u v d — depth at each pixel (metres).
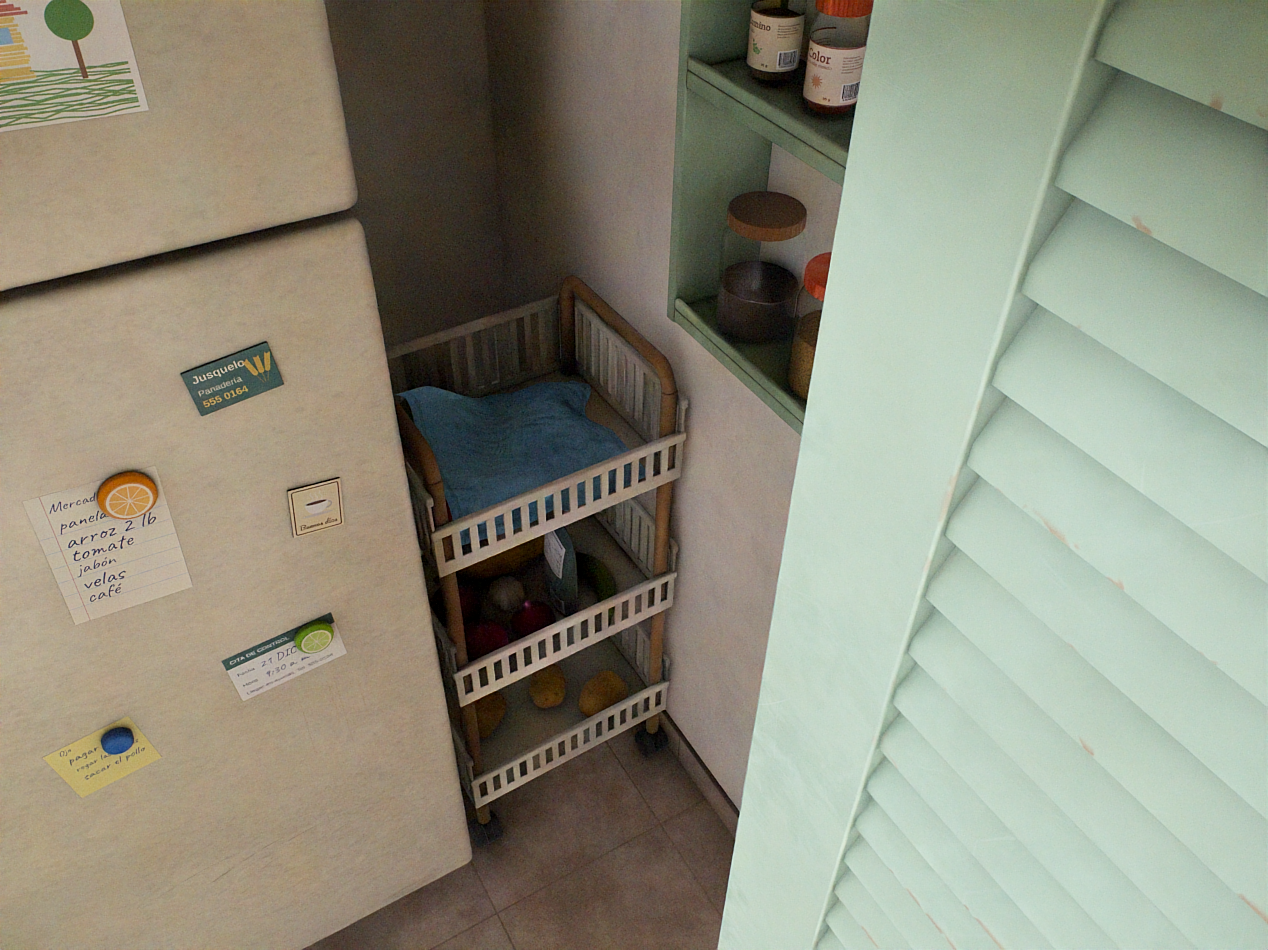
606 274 1.465
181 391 0.888
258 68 0.766
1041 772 0.284
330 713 1.236
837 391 0.302
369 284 0.923
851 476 0.311
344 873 1.452
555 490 1.295
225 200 0.811
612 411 1.520
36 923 1.187
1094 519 0.240
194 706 1.114
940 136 0.235
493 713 1.714
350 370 0.964
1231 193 0.188
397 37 1.486
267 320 0.890
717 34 0.919
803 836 0.426
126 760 1.108
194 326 0.859
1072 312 0.224
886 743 0.350
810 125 0.841
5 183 0.725
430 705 1.327
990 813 0.321
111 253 0.790
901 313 0.267
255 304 0.876
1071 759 0.278
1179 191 0.195
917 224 0.251
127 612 0.995
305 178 0.834
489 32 1.536
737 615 1.465
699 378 1.329
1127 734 0.256
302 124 0.807
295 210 0.845
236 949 1.425
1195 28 0.183
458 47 1.541
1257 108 0.176
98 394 0.851
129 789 1.137
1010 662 0.280
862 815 0.384
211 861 1.284
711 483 1.398
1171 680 0.237
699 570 1.526
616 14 1.209
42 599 0.938
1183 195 0.194
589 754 1.858
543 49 1.402
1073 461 0.245
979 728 0.312
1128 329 0.213
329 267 0.891
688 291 1.088
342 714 1.248
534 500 1.284
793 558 0.357
